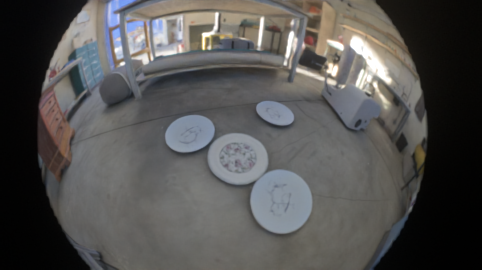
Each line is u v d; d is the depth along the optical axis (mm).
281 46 3008
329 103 1017
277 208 382
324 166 518
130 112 750
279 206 388
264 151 552
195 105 816
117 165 439
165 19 4714
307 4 1435
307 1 1324
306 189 418
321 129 727
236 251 275
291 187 441
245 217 367
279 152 578
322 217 336
